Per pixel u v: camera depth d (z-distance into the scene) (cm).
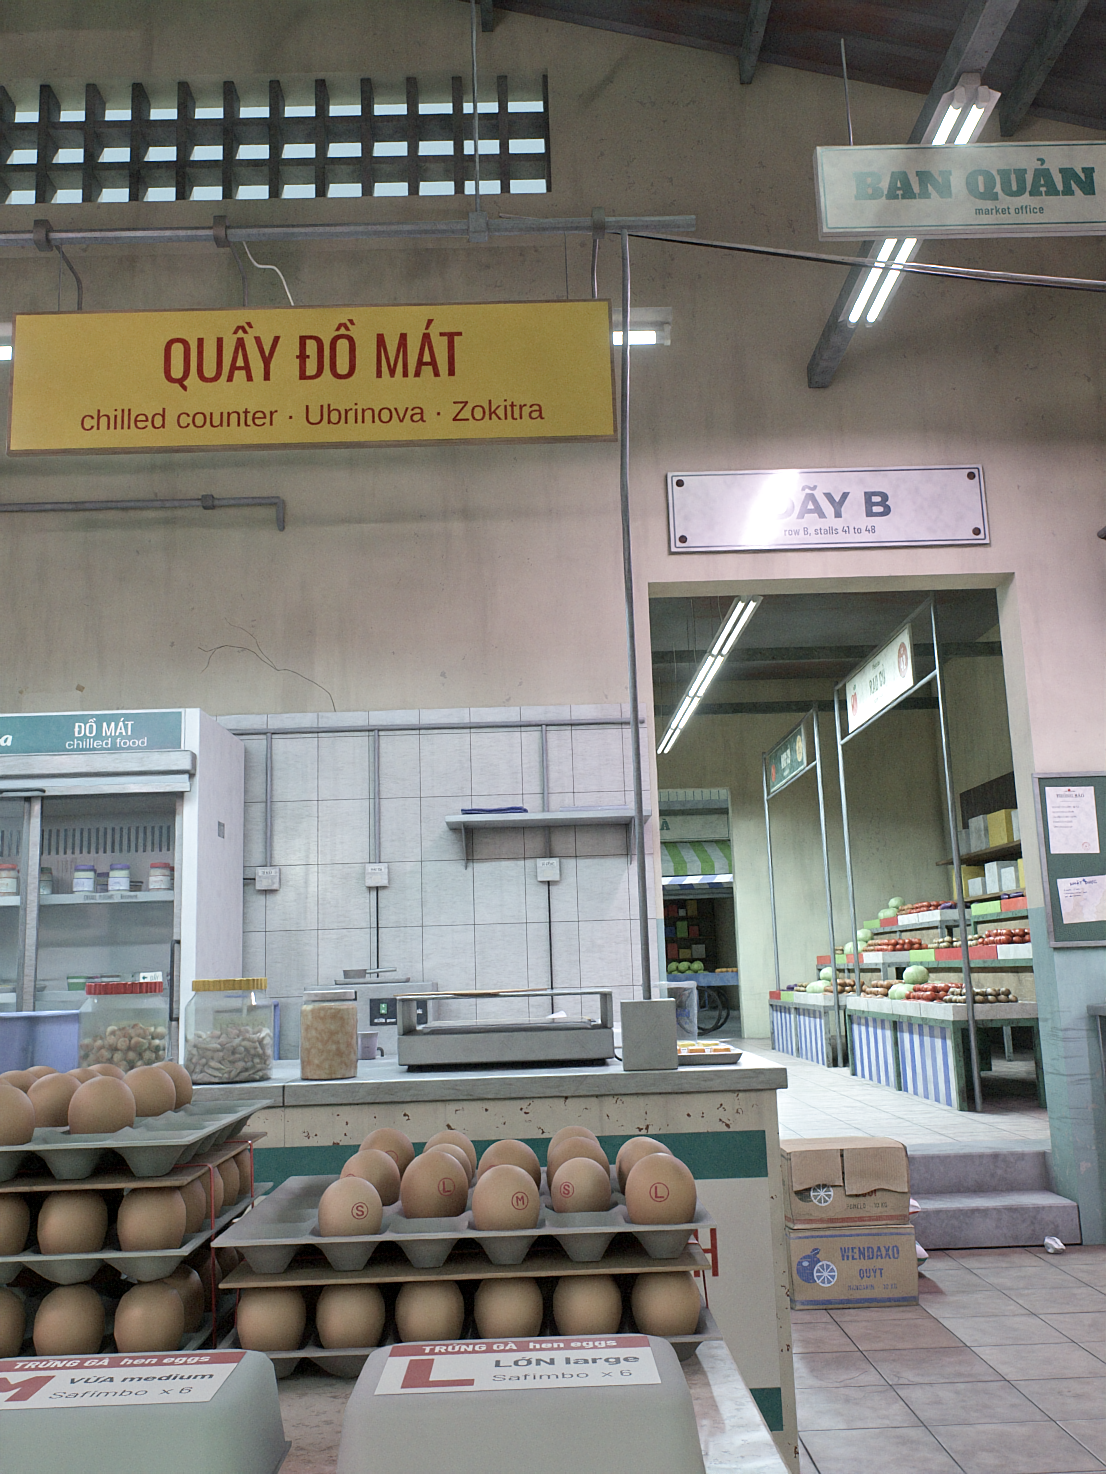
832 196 323.5
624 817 480.4
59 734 432.7
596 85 560.6
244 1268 81.2
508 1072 238.6
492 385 286.9
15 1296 79.7
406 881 496.5
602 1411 52.8
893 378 537.6
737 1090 230.8
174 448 283.3
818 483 526.4
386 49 562.4
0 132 557.0
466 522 523.7
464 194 550.3
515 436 284.8
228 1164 94.3
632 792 503.9
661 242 547.4
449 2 567.0
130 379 286.0
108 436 283.5
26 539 519.9
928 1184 508.2
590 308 290.6
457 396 286.3
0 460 525.8
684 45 564.2
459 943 492.5
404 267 543.7
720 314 541.8
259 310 289.4
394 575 519.2
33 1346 79.7
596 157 554.3
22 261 541.9
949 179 324.8
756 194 552.1
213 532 521.5
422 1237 77.6
